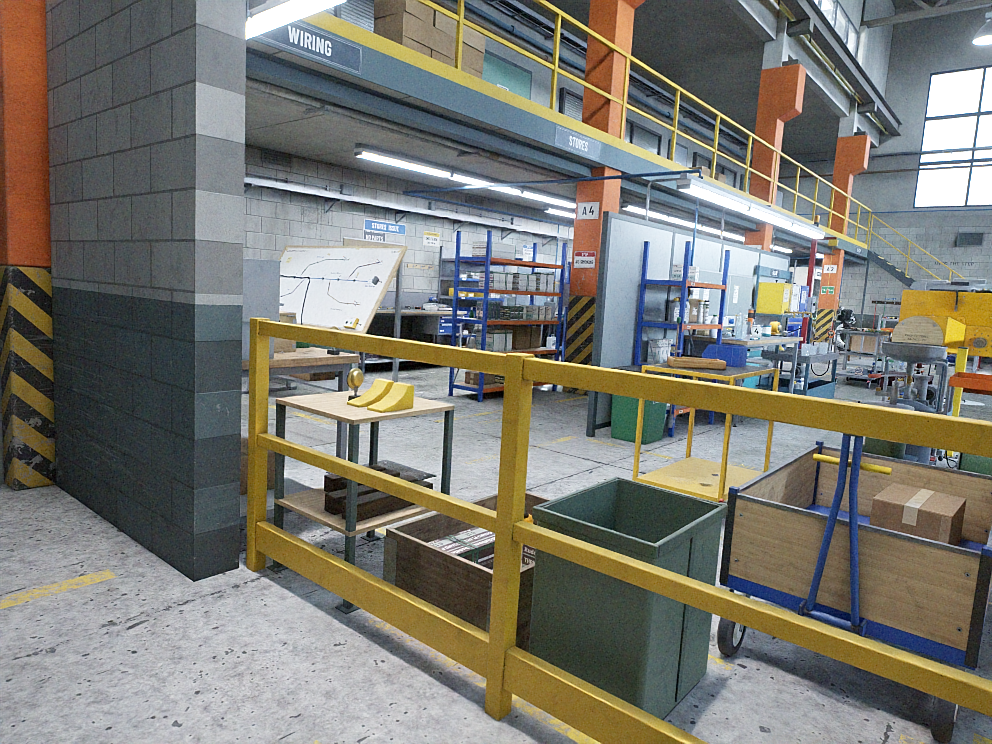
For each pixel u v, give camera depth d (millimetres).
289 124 6668
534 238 12384
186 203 2573
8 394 3606
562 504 2095
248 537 2834
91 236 3231
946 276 18903
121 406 3101
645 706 1825
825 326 17380
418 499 2132
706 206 10649
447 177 8565
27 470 3669
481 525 1959
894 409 1269
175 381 2719
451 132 6010
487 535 2676
